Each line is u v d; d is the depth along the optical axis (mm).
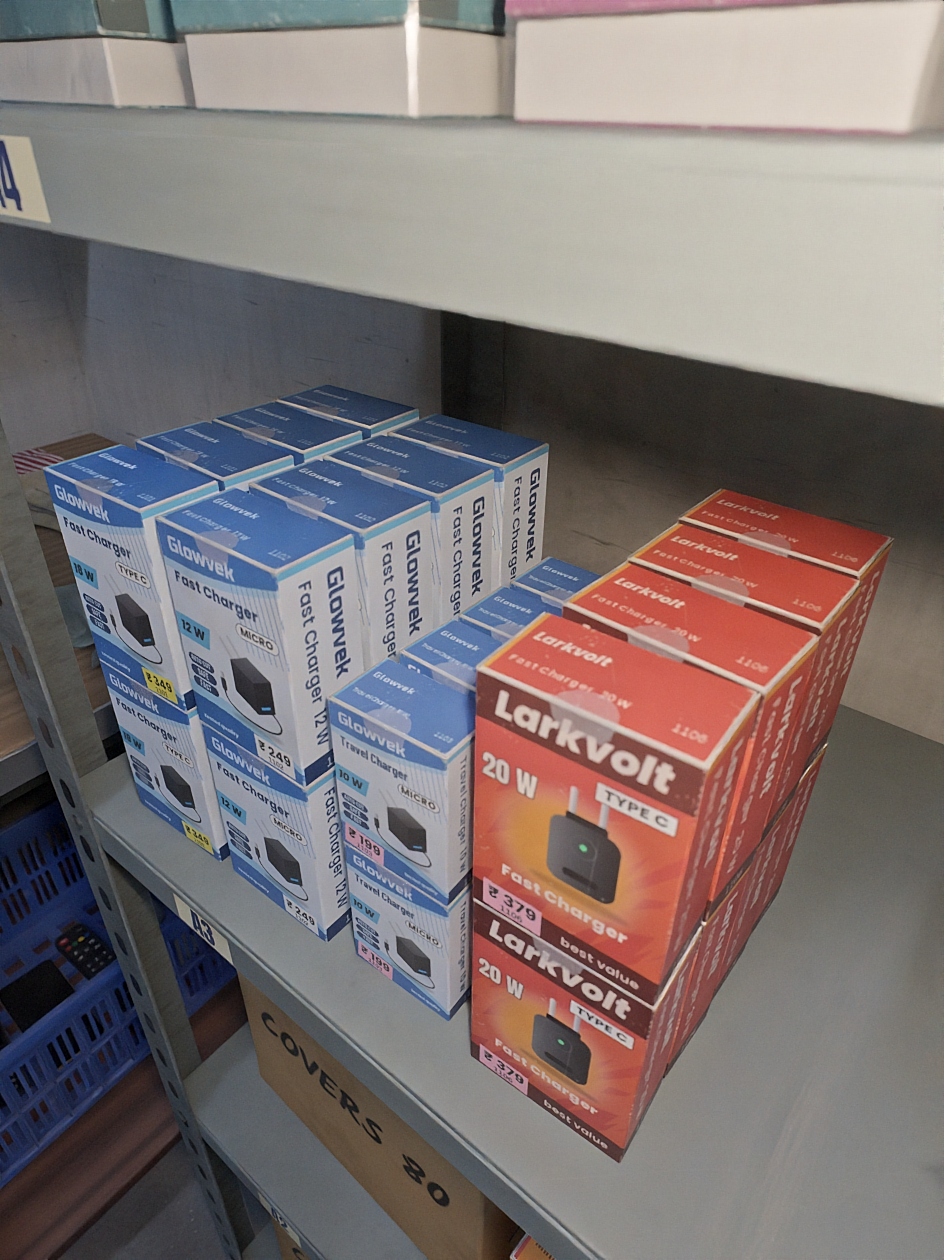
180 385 1017
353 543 335
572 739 245
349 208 172
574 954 293
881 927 441
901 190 110
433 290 167
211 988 1125
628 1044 298
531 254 149
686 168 127
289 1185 661
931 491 524
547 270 149
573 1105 341
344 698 329
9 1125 906
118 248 976
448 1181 523
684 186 128
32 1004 1104
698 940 312
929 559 542
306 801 370
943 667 567
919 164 109
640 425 635
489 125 170
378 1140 580
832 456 554
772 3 148
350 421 451
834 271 119
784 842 407
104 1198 932
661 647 268
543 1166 340
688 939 294
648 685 250
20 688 473
